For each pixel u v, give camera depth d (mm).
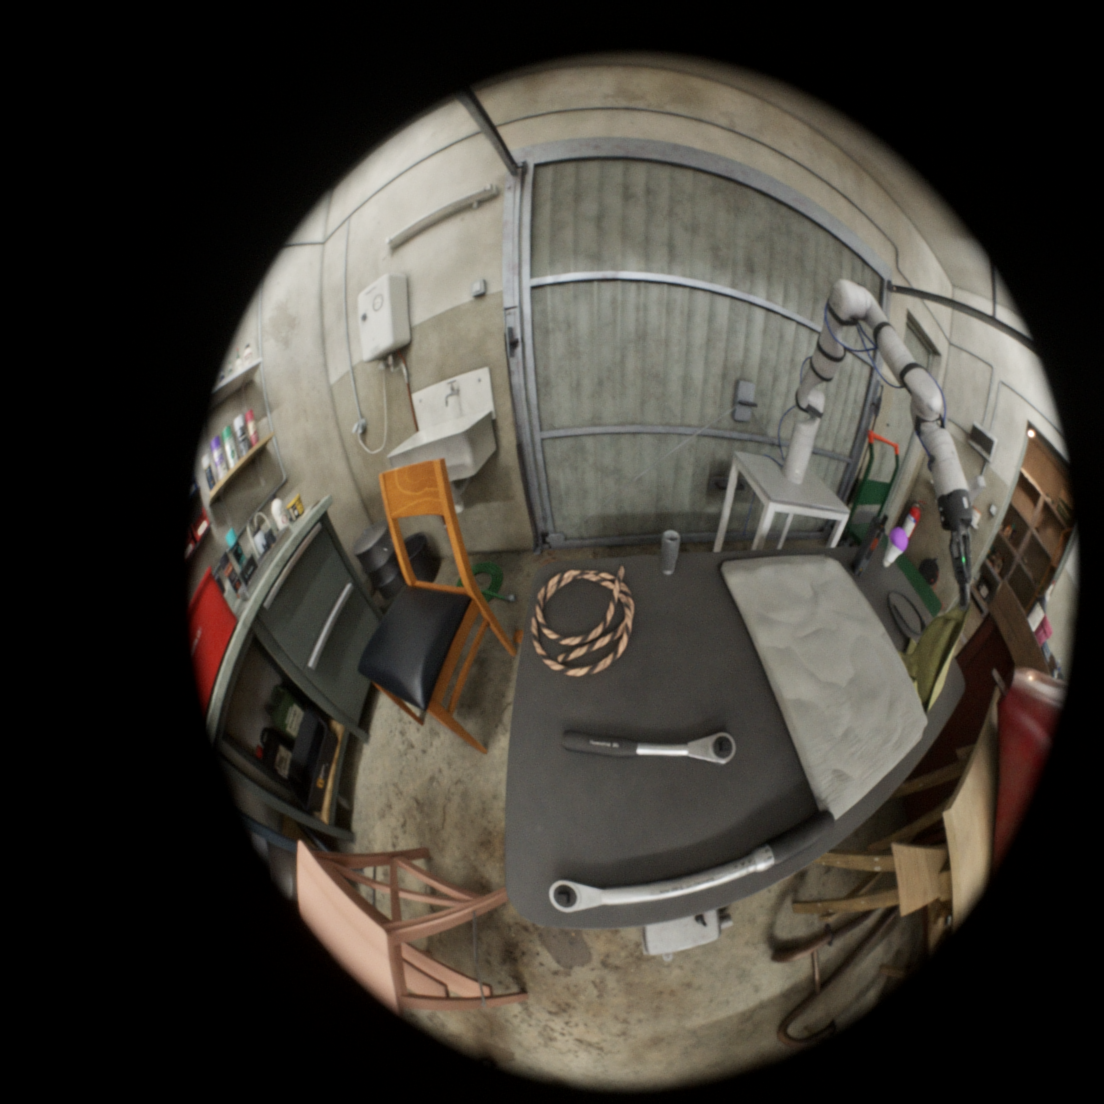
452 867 466
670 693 308
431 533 1453
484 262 616
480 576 1485
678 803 219
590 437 1284
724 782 231
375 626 895
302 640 395
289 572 348
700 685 315
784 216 491
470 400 1020
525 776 229
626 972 291
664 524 1674
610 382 1121
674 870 169
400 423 975
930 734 189
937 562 1355
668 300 883
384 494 631
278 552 294
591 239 659
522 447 1247
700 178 426
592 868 169
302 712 397
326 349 441
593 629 370
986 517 660
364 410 829
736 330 974
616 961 325
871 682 266
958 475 161
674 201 536
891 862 155
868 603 369
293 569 371
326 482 775
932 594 1086
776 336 968
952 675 242
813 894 394
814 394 645
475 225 463
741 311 907
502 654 1140
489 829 617
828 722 238
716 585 434
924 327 591
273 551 265
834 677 281
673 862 175
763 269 741
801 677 287
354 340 541
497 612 1307
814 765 209
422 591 754
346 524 1008
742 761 245
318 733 438
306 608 438
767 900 439
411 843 462
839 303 301
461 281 639
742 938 348
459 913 219
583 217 576
